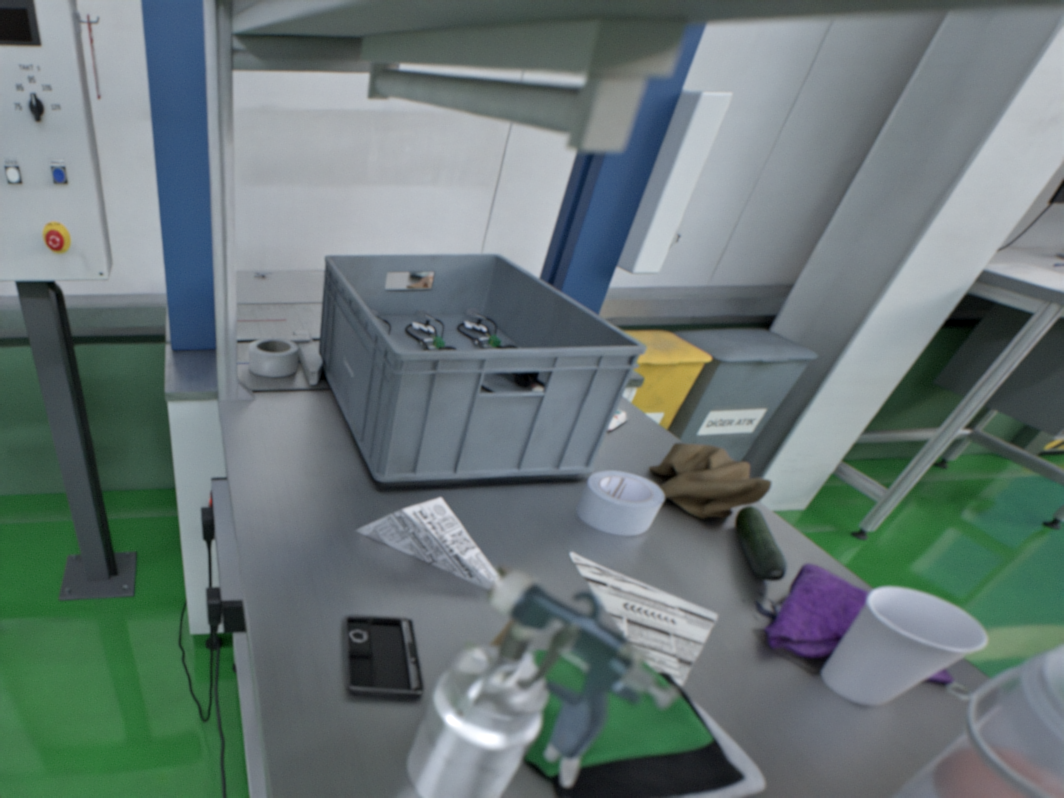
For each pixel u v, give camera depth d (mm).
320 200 2081
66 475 1878
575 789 605
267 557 890
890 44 1953
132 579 2183
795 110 2048
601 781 603
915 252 1915
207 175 1259
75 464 1856
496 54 483
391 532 891
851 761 645
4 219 1293
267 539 923
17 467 2513
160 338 2286
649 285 2392
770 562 839
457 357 897
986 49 1817
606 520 940
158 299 2171
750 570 885
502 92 512
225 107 957
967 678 736
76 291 2193
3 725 1718
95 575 2158
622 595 836
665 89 1242
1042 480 2829
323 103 1904
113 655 1922
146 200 2028
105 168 1958
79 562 2251
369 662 736
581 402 976
